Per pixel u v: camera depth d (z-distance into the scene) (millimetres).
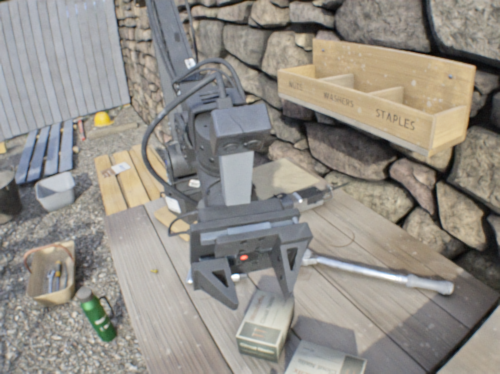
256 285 593
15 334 1274
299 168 975
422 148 471
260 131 243
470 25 496
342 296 551
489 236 602
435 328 463
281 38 1023
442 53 627
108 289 1577
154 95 3015
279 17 1012
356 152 875
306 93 692
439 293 525
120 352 1246
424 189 706
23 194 2532
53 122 4145
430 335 453
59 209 2289
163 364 451
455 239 673
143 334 501
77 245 1905
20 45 3519
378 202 863
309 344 423
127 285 602
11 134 3876
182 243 710
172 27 480
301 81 694
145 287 597
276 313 477
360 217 747
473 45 509
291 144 1233
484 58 504
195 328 512
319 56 775
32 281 1500
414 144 484
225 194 305
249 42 1173
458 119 478
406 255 621
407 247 641
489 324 370
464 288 524
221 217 302
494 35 467
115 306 1476
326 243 679
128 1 3134
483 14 467
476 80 512
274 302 496
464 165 588
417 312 497
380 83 637
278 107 1175
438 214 703
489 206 558
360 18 714
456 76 481
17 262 1757
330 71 759
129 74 4293
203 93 331
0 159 3344
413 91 571
